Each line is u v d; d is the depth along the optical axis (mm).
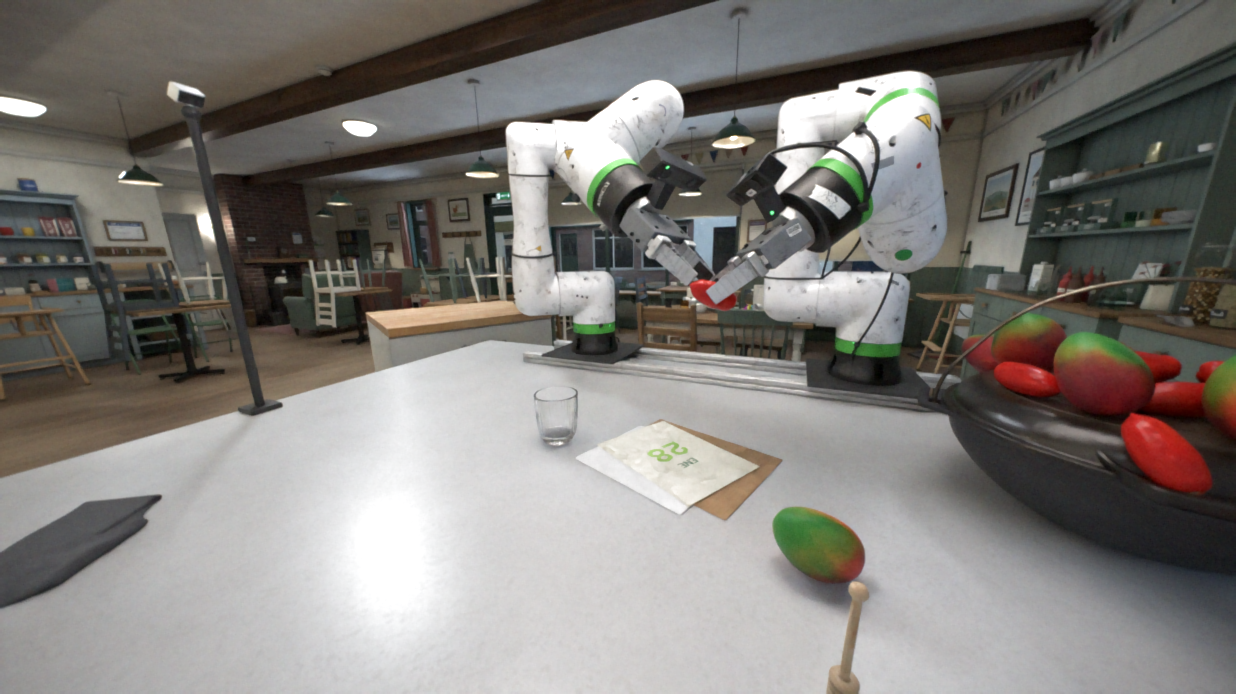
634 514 516
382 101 3888
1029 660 325
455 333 1761
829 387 883
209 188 790
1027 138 3411
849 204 477
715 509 521
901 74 769
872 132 480
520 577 418
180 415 3131
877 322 866
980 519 495
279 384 3872
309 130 4719
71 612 385
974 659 327
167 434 781
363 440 741
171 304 3882
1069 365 401
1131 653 329
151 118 4237
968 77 3577
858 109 796
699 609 377
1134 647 334
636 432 744
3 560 447
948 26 2752
